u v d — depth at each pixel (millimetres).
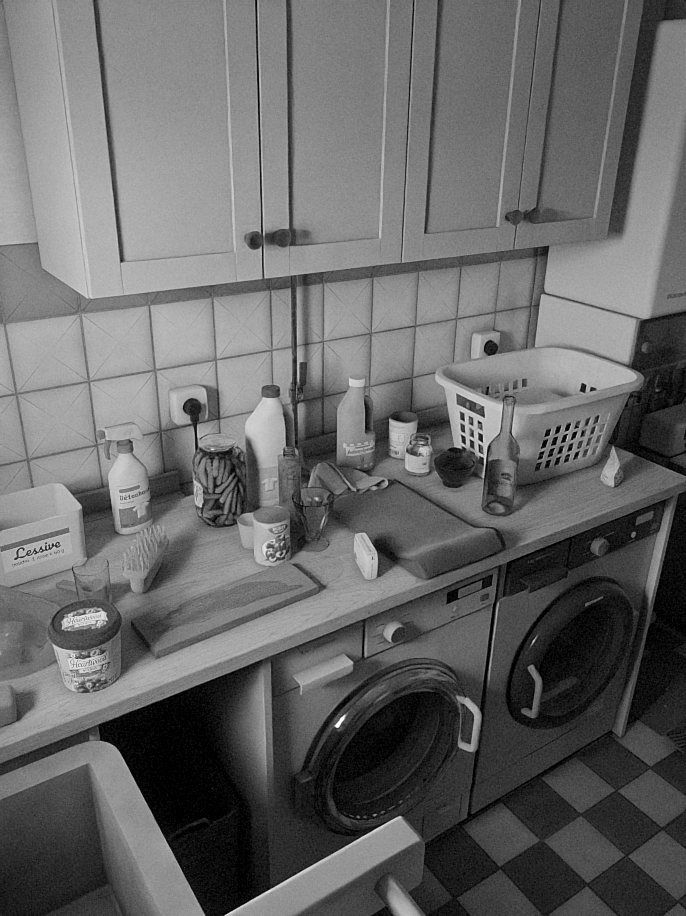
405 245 1630
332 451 2121
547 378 2229
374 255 1596
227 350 1848
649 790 2213
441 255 1695
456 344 2260
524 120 1686
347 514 1764
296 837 1707
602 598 1976
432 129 1573
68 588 1486
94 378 1692
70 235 1324
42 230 1476
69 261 1366
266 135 1374
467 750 1840
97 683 1247
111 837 1160
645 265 2026
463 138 1623
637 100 1942
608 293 2141
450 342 2243
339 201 1513
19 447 1655
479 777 2054
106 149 1235
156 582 1538
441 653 1758
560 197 1842
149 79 1240
